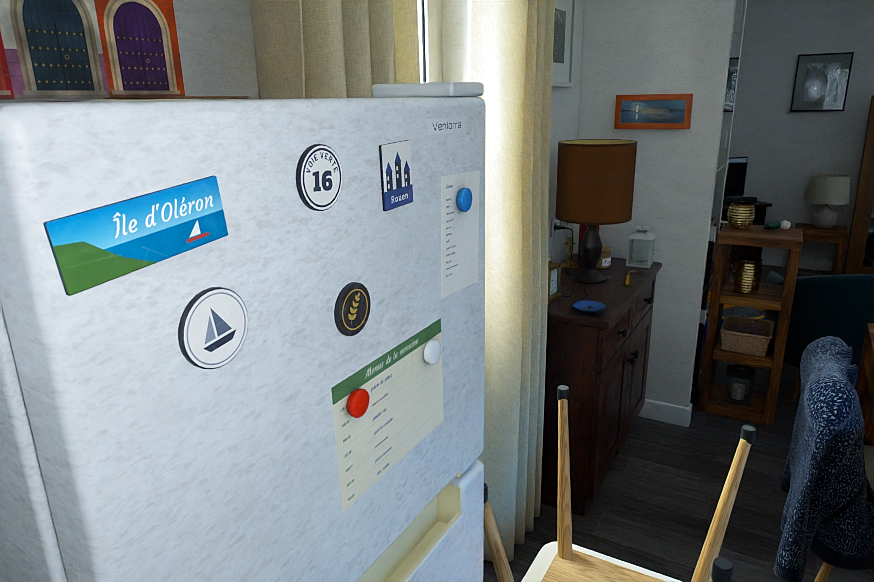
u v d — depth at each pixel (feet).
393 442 2.182
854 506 5.535
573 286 8.466
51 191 1.070
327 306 1.764
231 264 1.439
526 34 5.613
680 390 10.119
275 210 1.537
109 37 3.102
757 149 18.976
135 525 1.308
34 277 1.084
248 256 1.481
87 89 3.043
